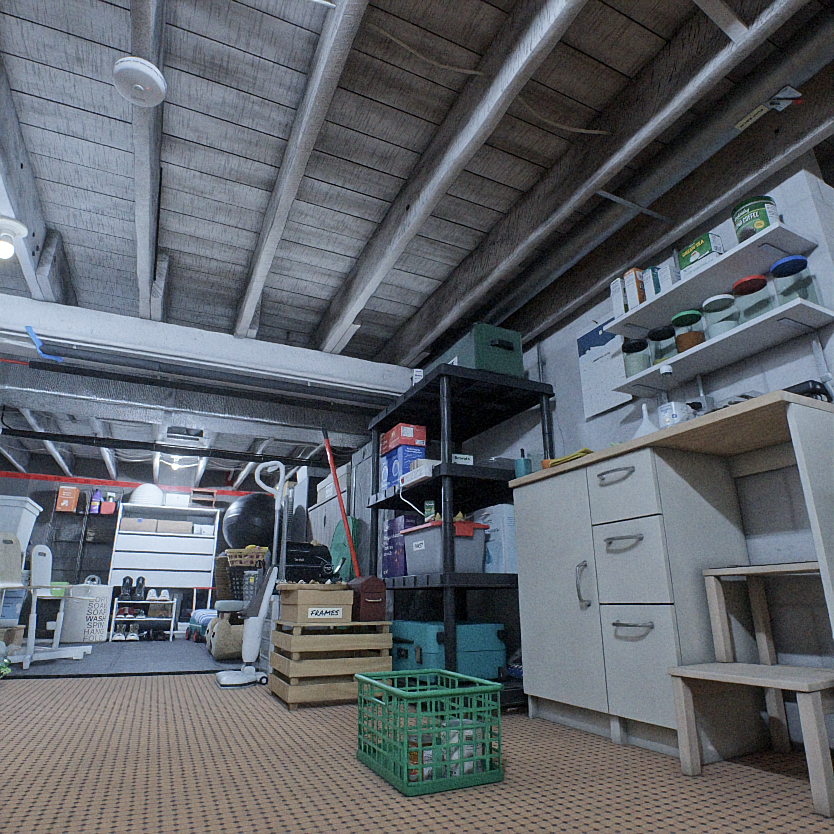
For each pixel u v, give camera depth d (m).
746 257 1.648
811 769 1.031
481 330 2.424
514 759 1.444
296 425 3.503
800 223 1.644
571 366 2.582
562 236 2.211
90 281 2.667
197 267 2.566
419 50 1.536
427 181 1.820
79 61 1.543
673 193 1.990
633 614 1.571
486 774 1.255
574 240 2.128
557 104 1.710
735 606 1.570
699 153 1.658
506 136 1.836
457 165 1.659
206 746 1.558
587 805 1.107
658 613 1.492
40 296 2.355
